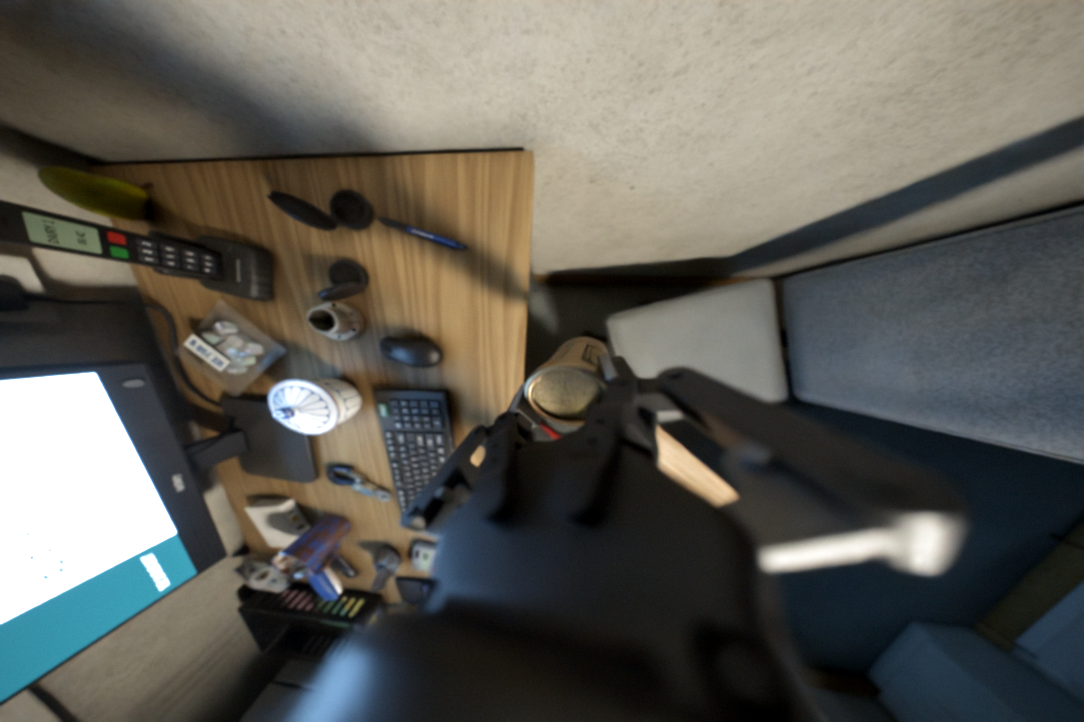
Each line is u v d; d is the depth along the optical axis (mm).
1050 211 379
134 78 222
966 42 174
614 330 592
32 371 217
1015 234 263
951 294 313
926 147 266
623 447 62
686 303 555
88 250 231
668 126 252
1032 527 1094
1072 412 267
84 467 251
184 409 450
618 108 234
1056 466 1004
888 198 360
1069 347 257
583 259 702
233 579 546
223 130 278
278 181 311
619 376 92
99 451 257
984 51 179
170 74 217
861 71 195
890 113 229
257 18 175
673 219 448
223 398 429
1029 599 1157
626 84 212
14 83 231
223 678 543
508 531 55
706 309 551
